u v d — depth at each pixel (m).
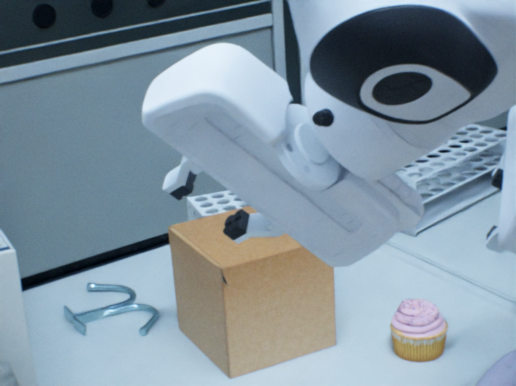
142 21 1.378
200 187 1.507
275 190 0.760
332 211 0.773
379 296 1.322
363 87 0.581
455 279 1.347
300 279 1.164
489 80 0.609
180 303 1.243
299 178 0.729
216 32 1.444
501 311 1.271
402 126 0.666
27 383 1.090
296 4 0.593
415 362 1.176
